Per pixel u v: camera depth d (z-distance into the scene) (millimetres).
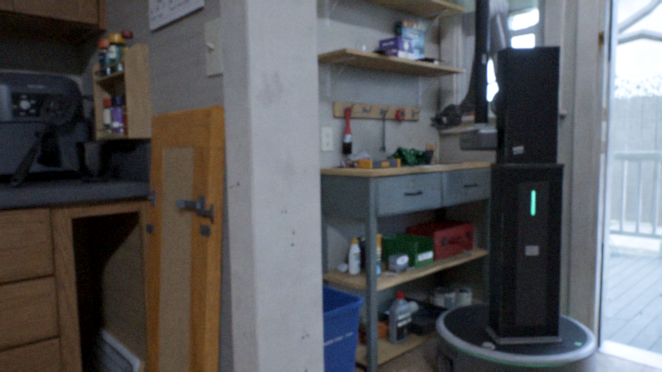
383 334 2209
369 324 1922
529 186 1676
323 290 2010
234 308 977
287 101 949
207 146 970
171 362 1102
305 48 973
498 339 1735
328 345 1724
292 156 966
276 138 936
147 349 1204
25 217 1062
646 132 5440
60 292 1137
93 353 1593
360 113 2290
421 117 2656
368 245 1892
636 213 4127
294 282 988
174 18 1098
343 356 1790
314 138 1004
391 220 2527
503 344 1720
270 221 937
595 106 2143
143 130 1246
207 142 970
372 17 2336
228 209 963
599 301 2246
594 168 2174
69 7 1363
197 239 1003
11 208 1059
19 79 1265
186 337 1045
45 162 1309
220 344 1075
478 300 2665
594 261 2205
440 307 2414
